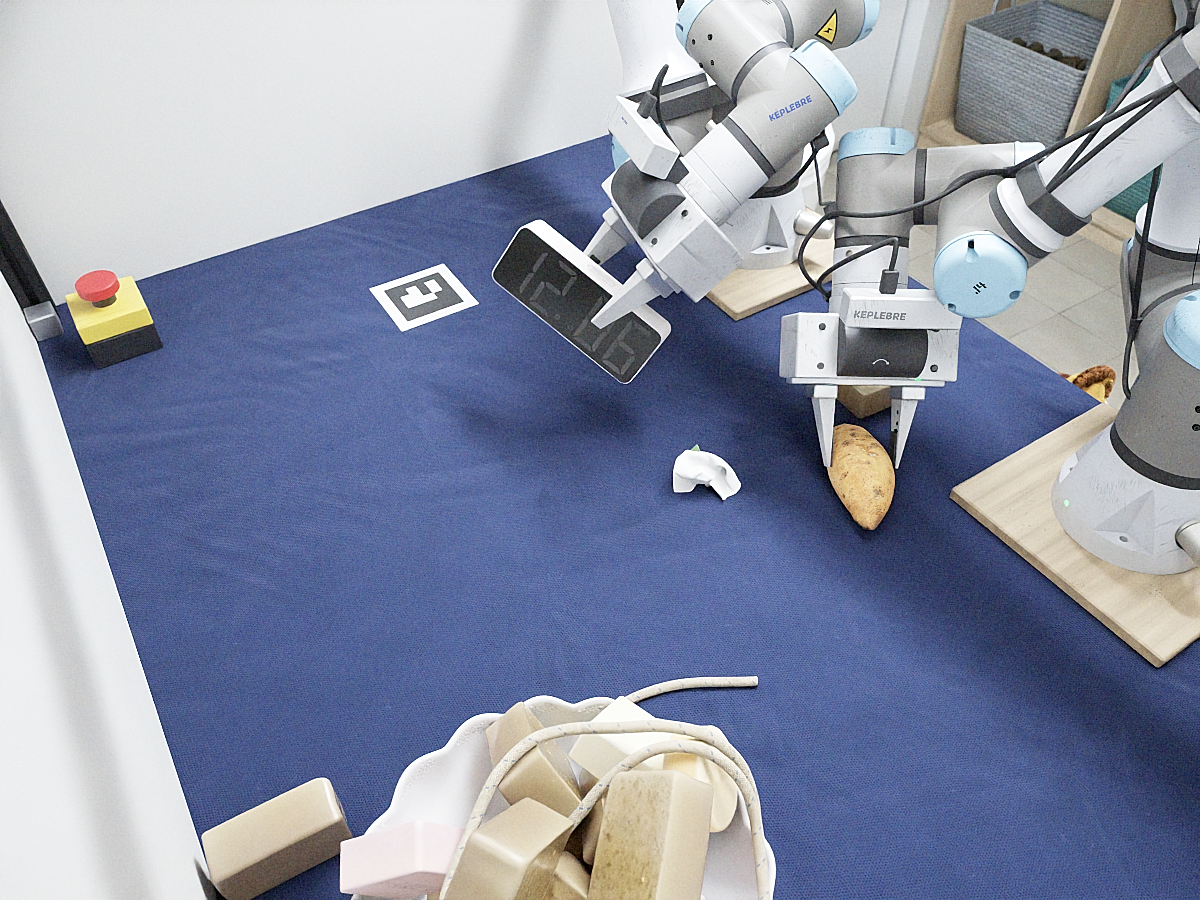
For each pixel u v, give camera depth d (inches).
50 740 15.37
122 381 37.55
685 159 30.75
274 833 22.48
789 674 27.73
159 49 37.30
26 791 13.12
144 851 18.23
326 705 27.20
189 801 25.22
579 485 33.22
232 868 21.96
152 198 40.67
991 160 28.89
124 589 30.25
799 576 30.27
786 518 32.01
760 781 25.41
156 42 37.09
